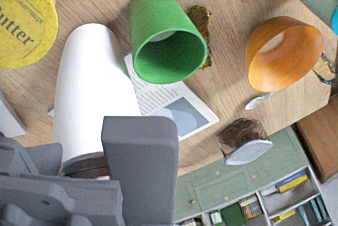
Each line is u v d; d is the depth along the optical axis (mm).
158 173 73
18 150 59
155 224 96
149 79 257
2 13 161
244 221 2124
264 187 2099
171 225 97
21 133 384
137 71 241
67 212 53
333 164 1832
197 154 680
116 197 57
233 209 2235
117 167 71
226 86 466
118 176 73
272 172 2117
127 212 89
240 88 484
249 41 350
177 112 476
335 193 2039
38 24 185
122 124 68
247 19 346
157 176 74
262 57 410
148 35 213
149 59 276
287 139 2188
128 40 323
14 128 368
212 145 660
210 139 627
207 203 2234
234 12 330
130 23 254
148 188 78
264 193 2166
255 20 351
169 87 411
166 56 285
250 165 2225
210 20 332
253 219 2262
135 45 224
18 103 347
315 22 382
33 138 429
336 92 2434
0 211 56
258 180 2132
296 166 2037
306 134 2056
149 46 289
